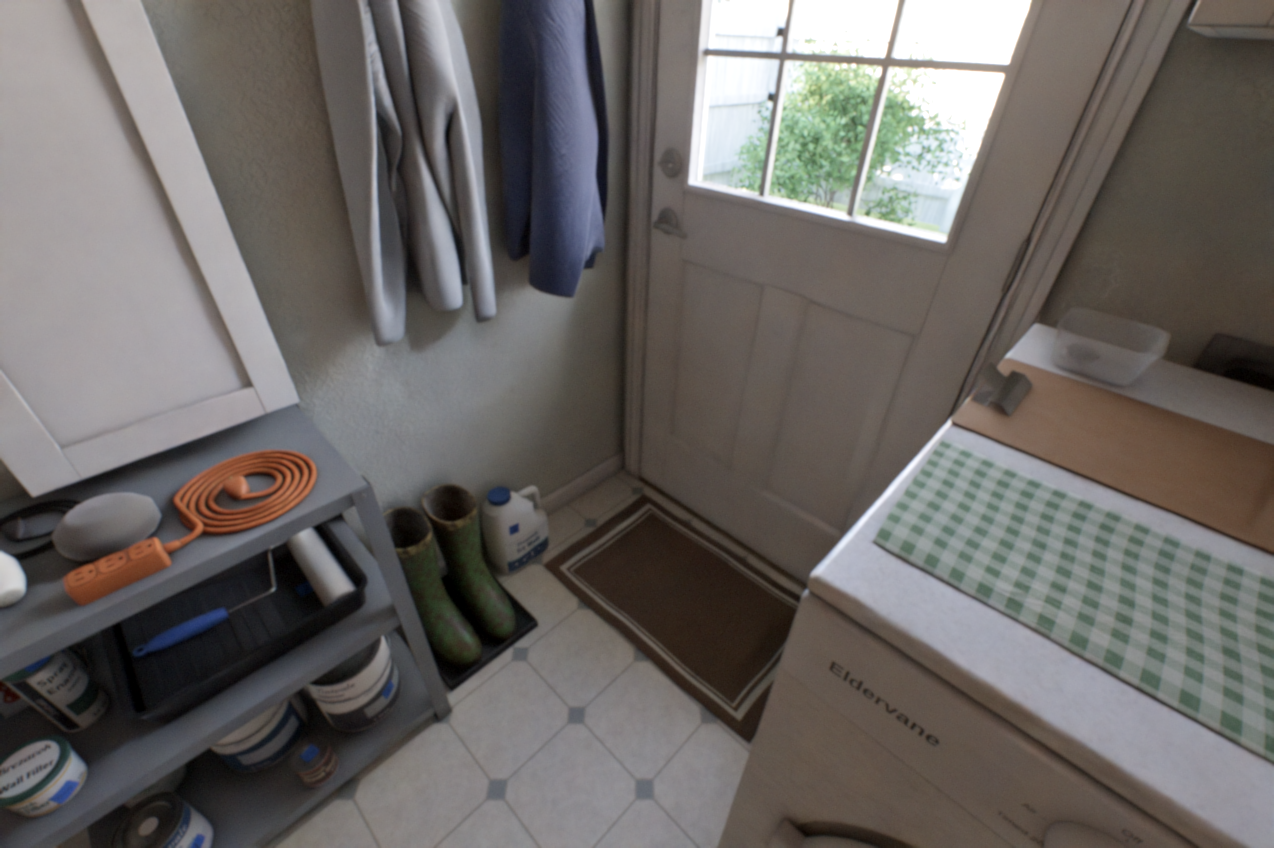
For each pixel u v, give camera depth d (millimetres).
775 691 552
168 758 824
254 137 865
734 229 1301
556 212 1163
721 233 1331
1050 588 435
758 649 1461
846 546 470
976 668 380
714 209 1317
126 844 921
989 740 382
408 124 892
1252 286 748
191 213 743
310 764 1075
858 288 1148
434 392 1320
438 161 942
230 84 817
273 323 1001
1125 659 386
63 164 644
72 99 627
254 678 931
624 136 1399
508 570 1629
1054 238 874
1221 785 321
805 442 1419
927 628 405
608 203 1458
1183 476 556
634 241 1525
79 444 763
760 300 1339
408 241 1053
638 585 1622
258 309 852
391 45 833
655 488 1975
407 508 1352
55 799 754
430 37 843
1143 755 335
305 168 933
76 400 746
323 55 802
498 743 1253
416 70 860
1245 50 669
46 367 709
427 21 836
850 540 476
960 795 423
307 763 1076
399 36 829
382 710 1209
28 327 681
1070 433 613
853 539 477
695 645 1466
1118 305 860
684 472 1823
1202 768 329
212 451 924
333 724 1194
